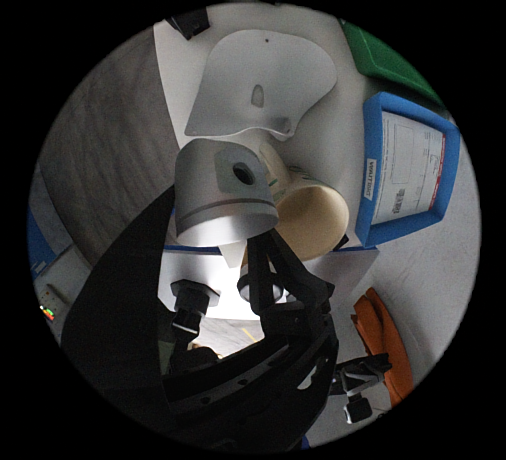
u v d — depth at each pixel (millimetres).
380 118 94
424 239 267
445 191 141
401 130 117
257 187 57
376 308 474
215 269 383
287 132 150
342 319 967
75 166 778
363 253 361
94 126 620
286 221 210
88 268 1709
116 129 709
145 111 685
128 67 398
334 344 64
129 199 1097
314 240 148
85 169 835
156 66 477
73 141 608
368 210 173
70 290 1146
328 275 411
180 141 151
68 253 1297
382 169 158
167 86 106
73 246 1444
